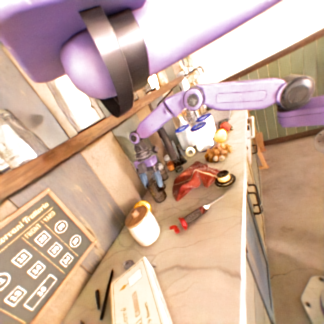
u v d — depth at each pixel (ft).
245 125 3.197
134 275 1.380
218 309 1.100
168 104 1.797
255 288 1.948
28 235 1.462
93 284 1.781
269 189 5.431
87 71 0.231
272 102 1.579
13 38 0.173
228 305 1.093
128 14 0.228
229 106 1.671
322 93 5.852
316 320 2.770
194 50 0.339
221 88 1.606
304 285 3.249
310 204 4.431
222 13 0.320
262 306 2.110
